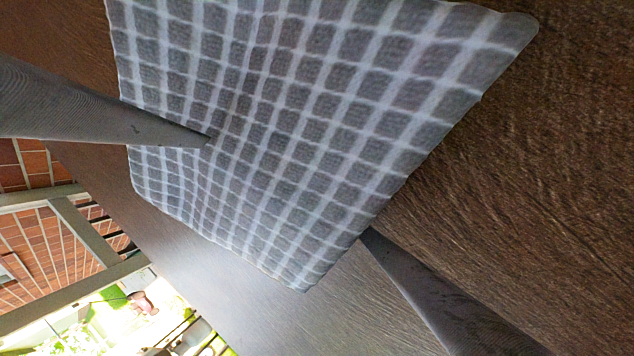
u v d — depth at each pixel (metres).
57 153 0.396
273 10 0.059
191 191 0.106
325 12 0.053
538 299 0.108
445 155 0.102
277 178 0.074
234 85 0.074
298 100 0.063
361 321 0.178
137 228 0.349
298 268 0.083
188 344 2.258
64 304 0.720
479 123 0.092
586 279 0.095
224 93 0.077
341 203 0.067
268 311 0.248
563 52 0.074
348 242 0.070
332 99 0.059
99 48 0.202
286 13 0.057
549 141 0.084
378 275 0.150
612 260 0.089
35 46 0.265
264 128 0.070
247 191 0.081
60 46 0.236
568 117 0.079
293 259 0.083
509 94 0.084
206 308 0.343
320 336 0.217
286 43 0.060
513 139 0.089
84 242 0.878
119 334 9.270
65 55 0.238
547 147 0.085
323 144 0.065
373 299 0.162
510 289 0.112
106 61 0.205
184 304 3.231
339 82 0.057
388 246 0.070
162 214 0.282
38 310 0.678
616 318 0.096
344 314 0.185
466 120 0.093
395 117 0.053
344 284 0.170
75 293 0.753
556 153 0.084
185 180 0.103
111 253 0.905
